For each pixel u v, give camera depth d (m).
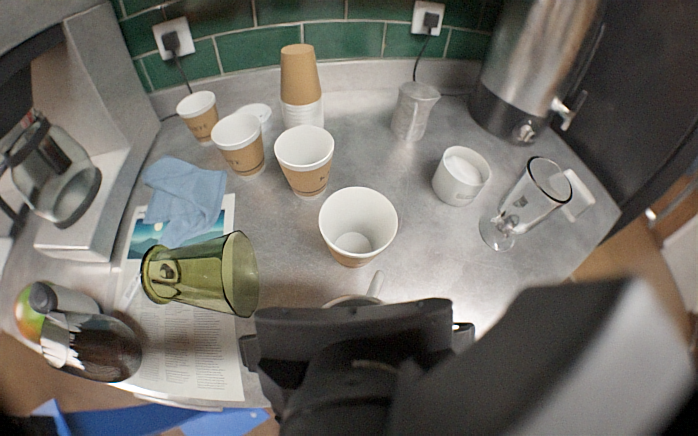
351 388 0.055
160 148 0.410
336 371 0.070
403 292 0.244
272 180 0.363
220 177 0.361
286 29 0.437
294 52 0.334
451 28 0.509
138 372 0.128
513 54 0.346
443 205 0.335
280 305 0.229
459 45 0.549
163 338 0.172
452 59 0.583
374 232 0.272
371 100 0.544
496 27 0.378
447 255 0.276
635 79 0.241
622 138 0.311
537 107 0.362
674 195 0.655
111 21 0.241
